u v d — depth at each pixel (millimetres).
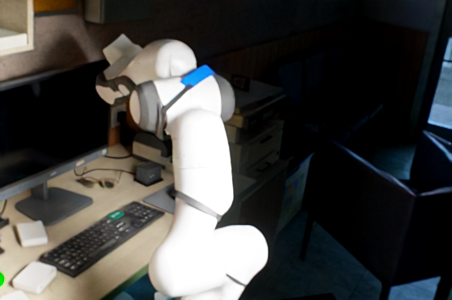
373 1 4856
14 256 1445
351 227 2526
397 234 2238
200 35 2616
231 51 2951
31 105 1512
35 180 1610
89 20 1868
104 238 1553
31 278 1332
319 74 4075
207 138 1027
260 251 1109
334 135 3581
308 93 3918
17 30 1287
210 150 1028
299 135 3504
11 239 1517
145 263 1490
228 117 1152
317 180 2769
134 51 1444
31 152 1563
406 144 4943
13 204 1695
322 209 2737
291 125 3668
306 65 3812
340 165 2579
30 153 1560
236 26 2920
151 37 2270
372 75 4529
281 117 3677
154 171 1929
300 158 3206
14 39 1232
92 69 1697
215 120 1044
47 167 1640
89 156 1807
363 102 4413
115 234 1578
